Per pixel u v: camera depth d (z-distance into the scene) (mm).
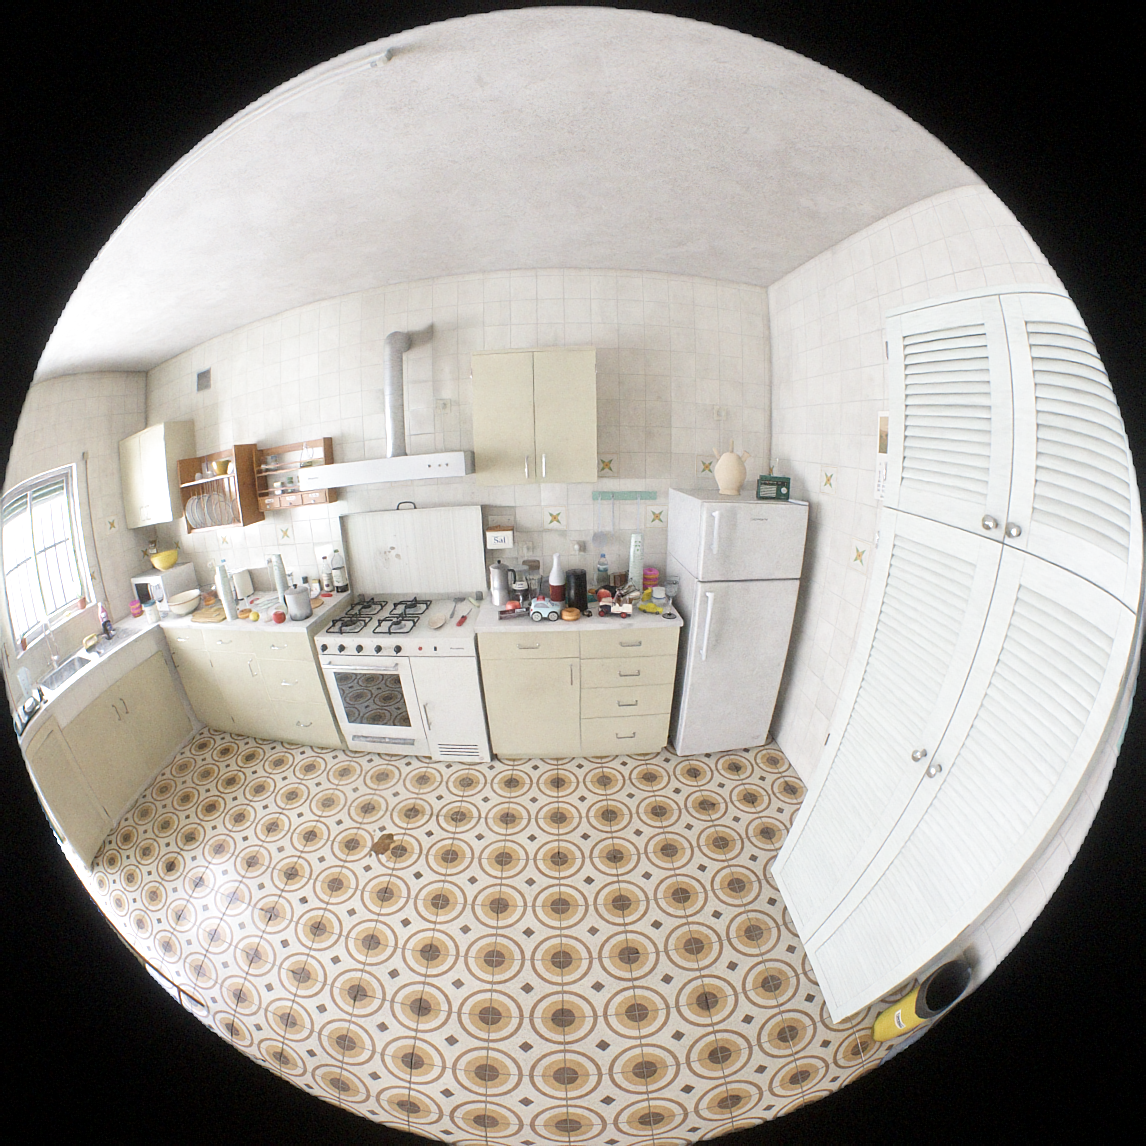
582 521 2389
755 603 1887
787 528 1774
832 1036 570
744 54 270
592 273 1933
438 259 1676
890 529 863
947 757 621
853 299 1268
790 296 1744
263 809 1645
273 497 2142
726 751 2231
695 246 1573
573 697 2058
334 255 1385
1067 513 335
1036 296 237
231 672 1971
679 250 1639
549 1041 784
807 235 1242
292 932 1031
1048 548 390
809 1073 427
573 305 1994
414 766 2144
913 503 770
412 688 2030
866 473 1442
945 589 689
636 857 1583
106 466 1612
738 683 2027
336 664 1976
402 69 354
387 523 2292
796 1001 792
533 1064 687
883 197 746
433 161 862
